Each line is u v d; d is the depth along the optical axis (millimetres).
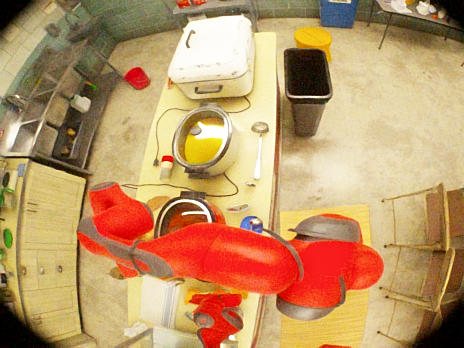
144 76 2530
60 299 1672
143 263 339
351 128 1989
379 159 1850
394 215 1554
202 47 1048
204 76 1044
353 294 827
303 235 342
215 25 1095
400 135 1862
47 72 1991
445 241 898
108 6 2338
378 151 1872
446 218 914
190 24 1149
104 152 2492
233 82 1087
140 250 344
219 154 981
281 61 2375
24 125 1816
